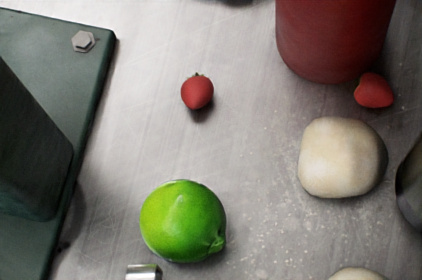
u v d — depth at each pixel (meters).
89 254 0.656
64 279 0.653
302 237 0.647
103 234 0.659
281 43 0.656
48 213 0.631
